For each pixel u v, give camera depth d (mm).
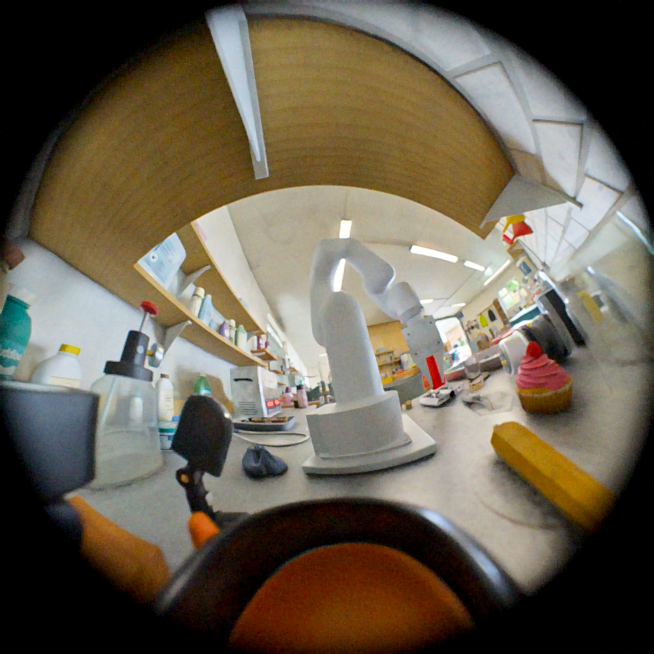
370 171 125
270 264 1649
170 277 255
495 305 2981
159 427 78
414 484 53
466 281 2729
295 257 1657
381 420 146
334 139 73
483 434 57
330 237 1476
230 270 1037
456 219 189
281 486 81
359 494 63
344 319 229
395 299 342
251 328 1183
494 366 179
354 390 186
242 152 63
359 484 78
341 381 200
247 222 1010
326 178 138
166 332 329
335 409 185
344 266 1975
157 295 198
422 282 2611
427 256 1874
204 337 500
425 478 54
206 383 444
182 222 108
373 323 4206
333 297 248
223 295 723
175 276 381
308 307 2786
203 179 71
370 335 4147
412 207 1059
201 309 495
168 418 182
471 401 133
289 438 276
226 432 59
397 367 3747
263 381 624
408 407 303
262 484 79
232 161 69
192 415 52
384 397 177
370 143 77
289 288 2177
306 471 114
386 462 98
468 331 4716
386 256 1870
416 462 83
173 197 64
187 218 109
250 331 1228
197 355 545
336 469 108
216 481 60
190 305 413
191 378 449
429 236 1463
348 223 1270
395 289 335
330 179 141
